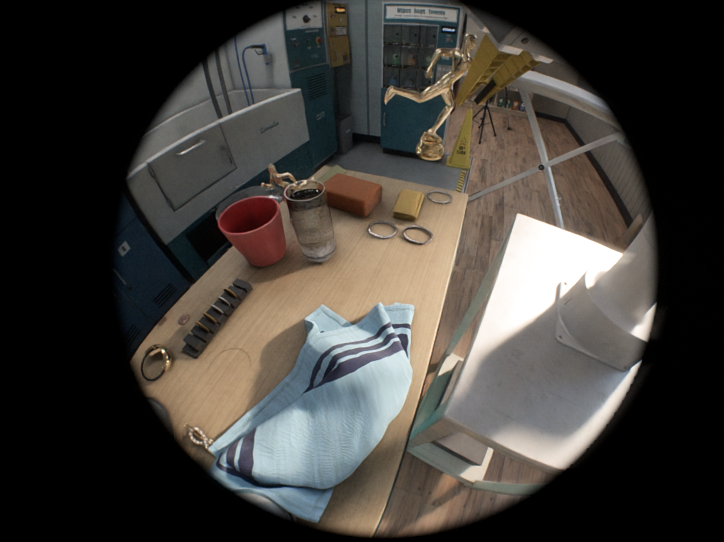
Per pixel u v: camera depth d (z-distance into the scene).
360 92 2.667
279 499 0.188
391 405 0.258
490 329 0.334
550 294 0.376
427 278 0.425
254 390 0.294
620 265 0.259
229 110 1.782
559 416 0.253
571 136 3.791
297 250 0.467
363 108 2.796
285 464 0.220
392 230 0.512
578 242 0.465
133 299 1.019
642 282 0.225
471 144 3.149
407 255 0.463
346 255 0.460
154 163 0.940
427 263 0.449
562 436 0.237
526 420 0.254
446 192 0.619
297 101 1.727
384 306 0.377
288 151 1.822
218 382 0.297
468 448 0.752
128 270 0.967
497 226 1.955
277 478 0.208
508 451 0.240
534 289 0.383
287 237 0.492
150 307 1.128
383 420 0.248
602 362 0.294
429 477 0.873
